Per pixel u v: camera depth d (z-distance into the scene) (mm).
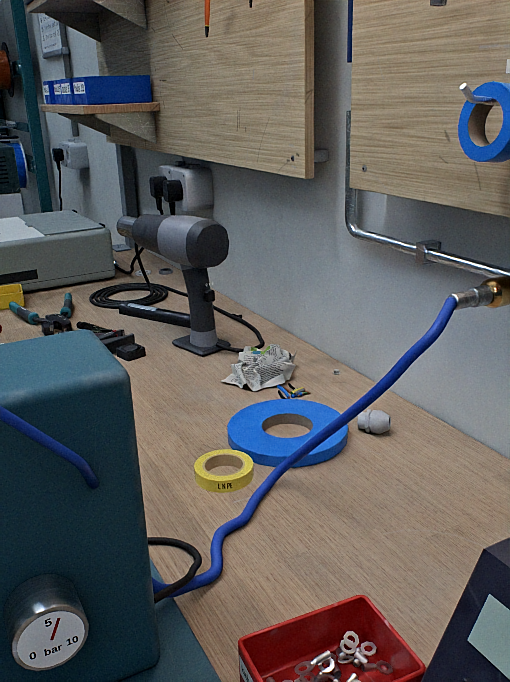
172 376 941
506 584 361
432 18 620
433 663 386
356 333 930
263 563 565
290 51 844
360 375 924
